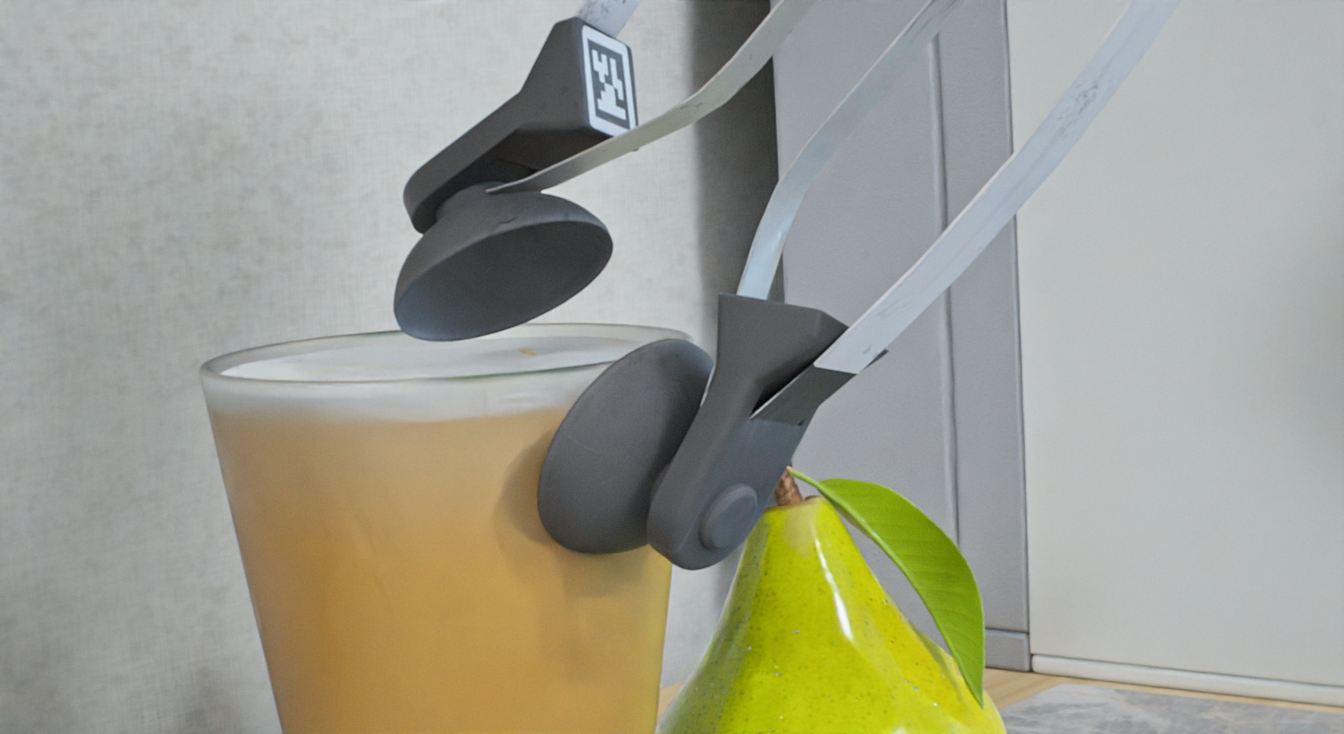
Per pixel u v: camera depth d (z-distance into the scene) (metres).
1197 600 0.722
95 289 0.641
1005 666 0.765
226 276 0.674
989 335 0.754
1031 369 0.747
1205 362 0.711
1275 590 0.706
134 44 0.647
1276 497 0.702
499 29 0.750
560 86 0.438
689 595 0.828
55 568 0.634
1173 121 0.708
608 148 0.443
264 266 0.684
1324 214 0.682
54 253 0.630
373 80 0.712
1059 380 0.741
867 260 0.778
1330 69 0.676
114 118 0.643
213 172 0.669
